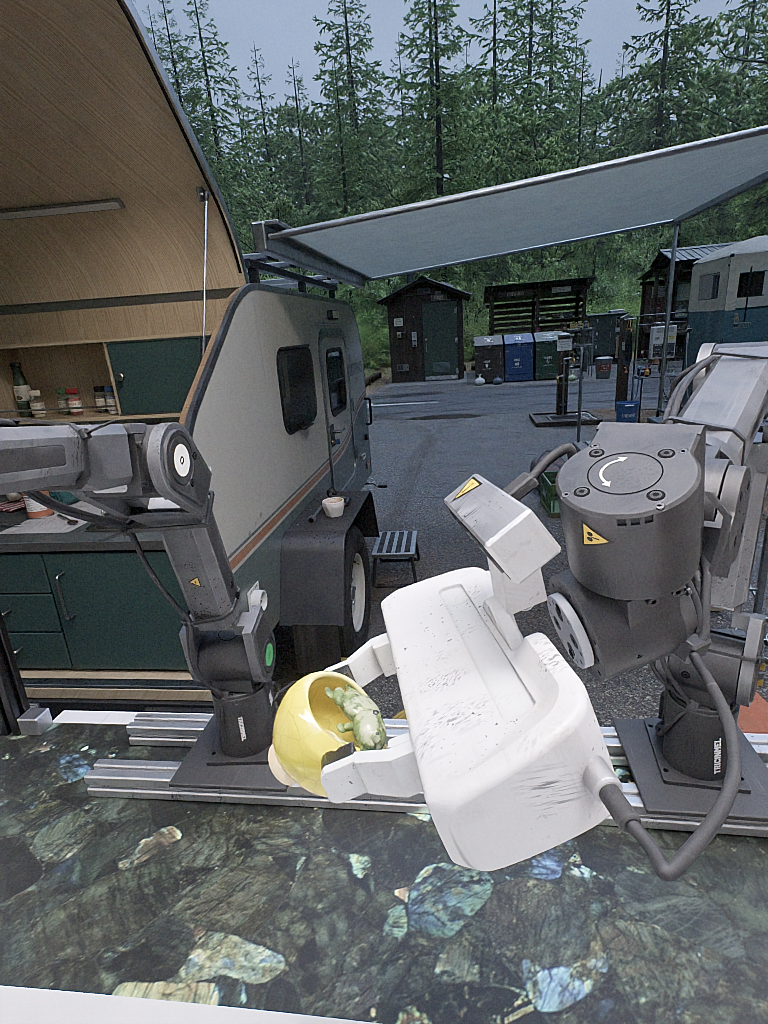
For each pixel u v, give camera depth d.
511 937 0.492
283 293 2.250
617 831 0.584
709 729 0.568
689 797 0.574
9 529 1.798
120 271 2.000
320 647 2.106
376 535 2.947
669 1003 0.441
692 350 7.788
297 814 0.631
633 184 2.011
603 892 0.525
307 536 2.154
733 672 0.541
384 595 3.185
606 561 0.251
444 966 0.474
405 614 0.350
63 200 1.809
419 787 0.249
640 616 0.269
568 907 0.514
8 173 1.733
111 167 1.698
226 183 28.304
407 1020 0.441
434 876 0.550
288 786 0.629
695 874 0.536
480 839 0.205
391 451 6.980
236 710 0.643
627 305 20.178
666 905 0.511
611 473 0.253
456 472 5.750
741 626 0.553
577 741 0.208
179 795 0.659
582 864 0.552
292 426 2.337
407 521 4.387
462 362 15.491
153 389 1.946
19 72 1.474
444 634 0.310
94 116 1.564
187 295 2.055
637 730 0.669
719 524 0.297
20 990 0.482
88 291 2.056
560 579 0.294
